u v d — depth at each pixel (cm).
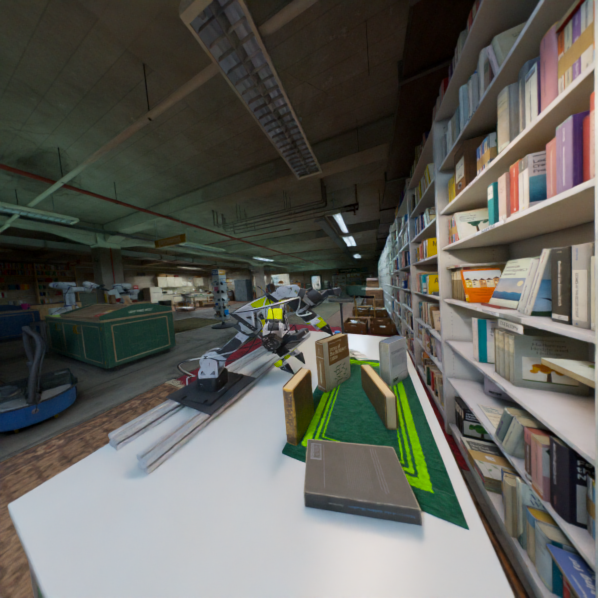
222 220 384.1
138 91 140.1
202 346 283.5
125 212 352.8
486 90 56.6
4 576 58.9
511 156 52.3
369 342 109.7
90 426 123.6
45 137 177.1
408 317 214.4
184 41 113.0
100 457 41.2
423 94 119.4
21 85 132.6
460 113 72.4
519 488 54.7
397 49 121.7
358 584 22.4
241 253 847.3
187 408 56.7
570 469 40.1
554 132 44.1
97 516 30.3
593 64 30.6
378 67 131.5
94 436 114.8
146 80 133.0
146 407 141.0
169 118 163.3
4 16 99.6
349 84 141.9
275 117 121.8
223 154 210.6
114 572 24.2
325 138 194.0
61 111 152.7
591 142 32.0
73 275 695.0
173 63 123.7
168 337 261.5
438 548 25.0
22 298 597.6
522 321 48.3
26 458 101.4
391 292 391.3
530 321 45.8
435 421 47.1
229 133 182.2
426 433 43.3
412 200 157.3
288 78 135.9
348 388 62.9
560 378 52.8
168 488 34.1
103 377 194.8
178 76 131.4
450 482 32.7
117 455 41.5
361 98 153.2
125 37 110.0
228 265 941.2
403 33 113.9
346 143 187.8
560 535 47.4
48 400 125.4
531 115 44.1
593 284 35.2
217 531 27.8
